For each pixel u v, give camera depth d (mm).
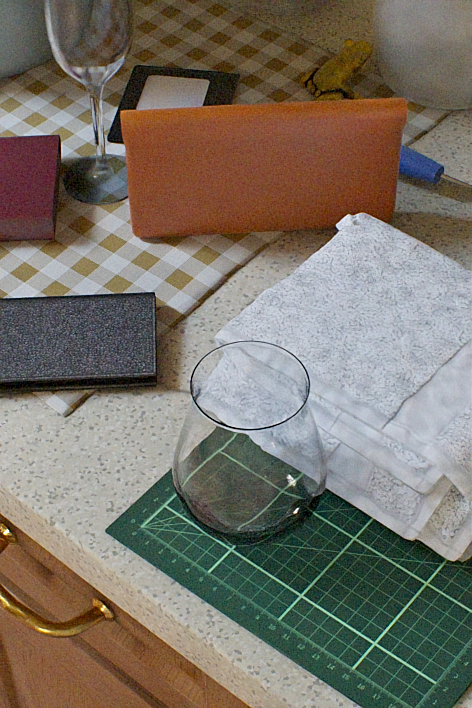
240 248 946
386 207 946
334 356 808
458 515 758
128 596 770
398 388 790
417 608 744
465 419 774
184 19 1147
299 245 951
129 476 810
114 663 957
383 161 917
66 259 939
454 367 802
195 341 886
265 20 1148
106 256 941
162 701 936
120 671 978
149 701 961
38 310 883
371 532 779
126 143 889
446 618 739
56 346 863
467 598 748
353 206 942
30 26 1051
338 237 875
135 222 937
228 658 726
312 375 801
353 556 768
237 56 1108
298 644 728
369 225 877
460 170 1009
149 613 763
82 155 1018
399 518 760
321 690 711
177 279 924
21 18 1039
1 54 1056
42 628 891
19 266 934
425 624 736
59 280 924
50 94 1072
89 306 885
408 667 718
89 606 940
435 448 761
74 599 946
